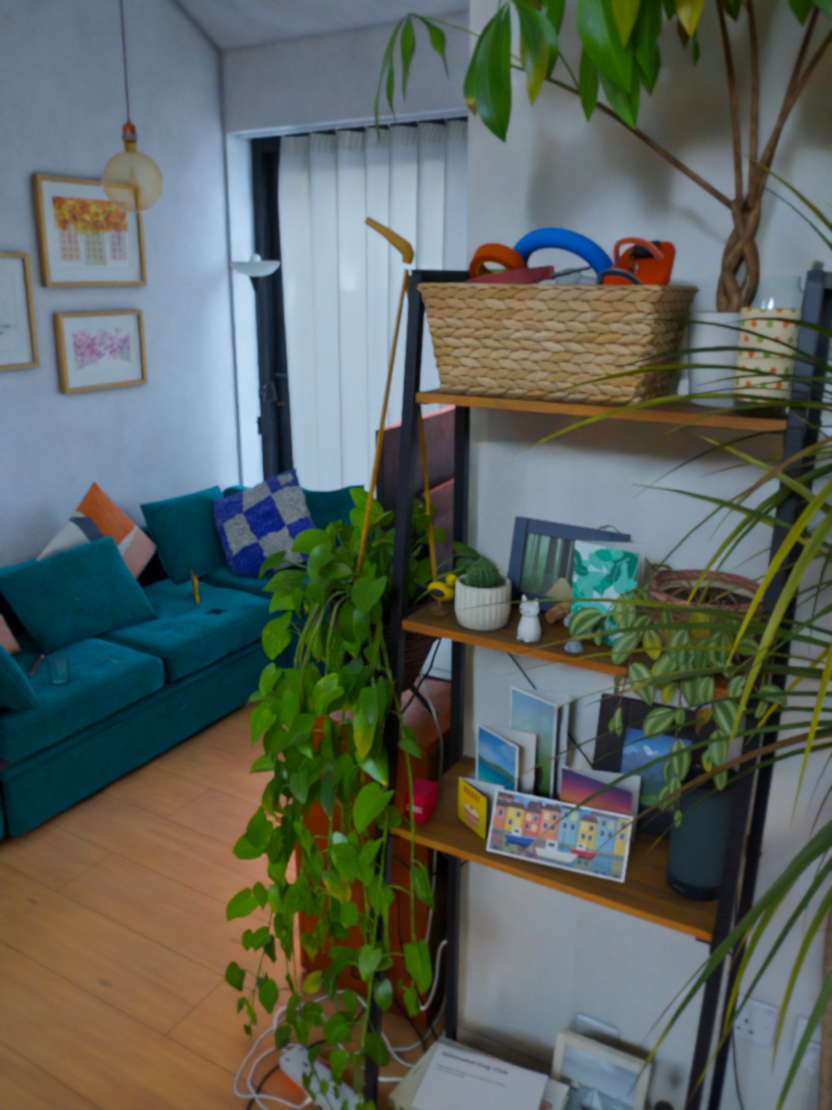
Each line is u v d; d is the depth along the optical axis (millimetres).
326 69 3928
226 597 3804
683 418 1122
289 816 1549
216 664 3509
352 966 2116
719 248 1282
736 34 1198
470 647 1677
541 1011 1818
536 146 1377
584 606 1295
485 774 1482
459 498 1504
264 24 3920
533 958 1792
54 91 3457
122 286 3909
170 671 3277
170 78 3951
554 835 1331
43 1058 2015
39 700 2862
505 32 1001
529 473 1526
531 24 989
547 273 1230
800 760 1413
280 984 2253
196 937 2416
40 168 3461
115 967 2301
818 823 1423
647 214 1320
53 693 2916
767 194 1232
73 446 3814
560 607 1357
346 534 1579
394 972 2122
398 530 1351
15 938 2396
